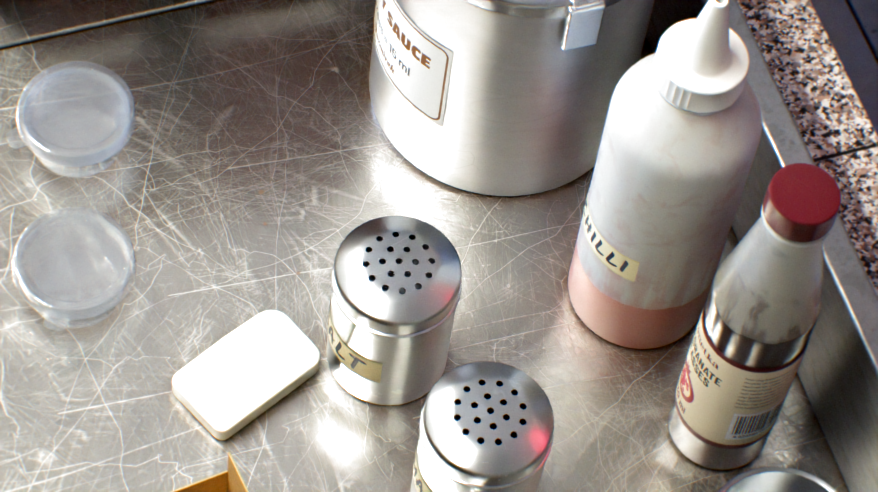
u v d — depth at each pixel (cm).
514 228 143.6
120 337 137.9
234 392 135.3
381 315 129.5
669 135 124.6
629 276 133.9
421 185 144.6
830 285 132.3
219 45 148.7
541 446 126.3
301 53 148.8
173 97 146.5
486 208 144.2
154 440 134.8
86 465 133.7
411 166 145.3
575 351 139.7
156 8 149.8
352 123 146.5
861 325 130.3
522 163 141.6
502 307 140.8
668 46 123.2
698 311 139.3
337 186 144.2
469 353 139.1
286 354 136.8
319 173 144.5
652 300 135.4
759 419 131.7
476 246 142.8
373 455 135.4
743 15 140.5
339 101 147.3
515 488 127.2
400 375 134.1
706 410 131.7
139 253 140.8
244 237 141.9
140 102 146.1
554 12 129.3
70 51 147.6
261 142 145.3
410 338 130.9
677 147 124.6
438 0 131.7
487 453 125.4
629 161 126.5
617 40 134.8
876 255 144.6
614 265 133.9
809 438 138.0
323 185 144.1
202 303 139.4
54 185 142.7
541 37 131.5
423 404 137.2
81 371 136.6
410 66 138.1
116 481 133.3
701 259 132.9
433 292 130.1
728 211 130.0
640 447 136.9
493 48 132.7
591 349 139.9
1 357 136.6
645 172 126.1
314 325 139.3
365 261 130.6
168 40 148.6
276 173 144.3
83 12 149.2
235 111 146.3
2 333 137.4
